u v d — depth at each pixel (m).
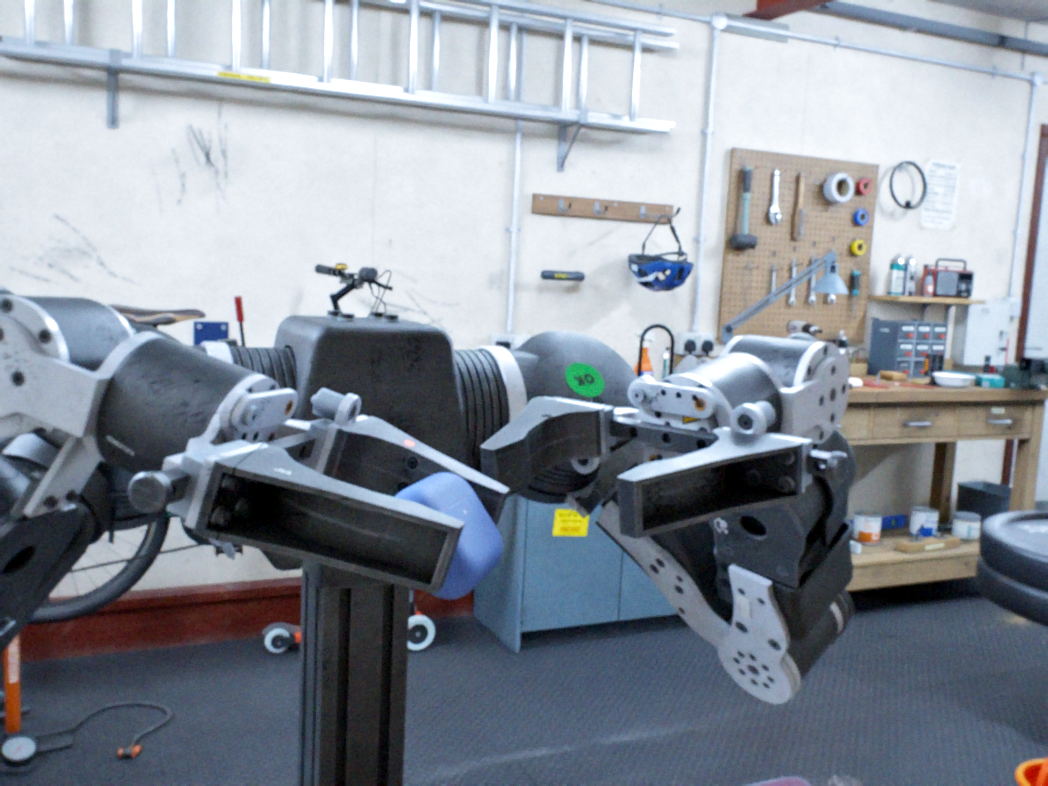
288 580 3.432
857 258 4.301
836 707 3.079
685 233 3.952
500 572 3.486
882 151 4.312
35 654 3.121
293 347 0.645
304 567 0.696
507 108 3.403
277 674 3.117
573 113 3.582
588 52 3.672
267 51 3.136
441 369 0.645
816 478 0.601
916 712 3.072
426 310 3.545
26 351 0.386
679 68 3.840
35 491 0.414
